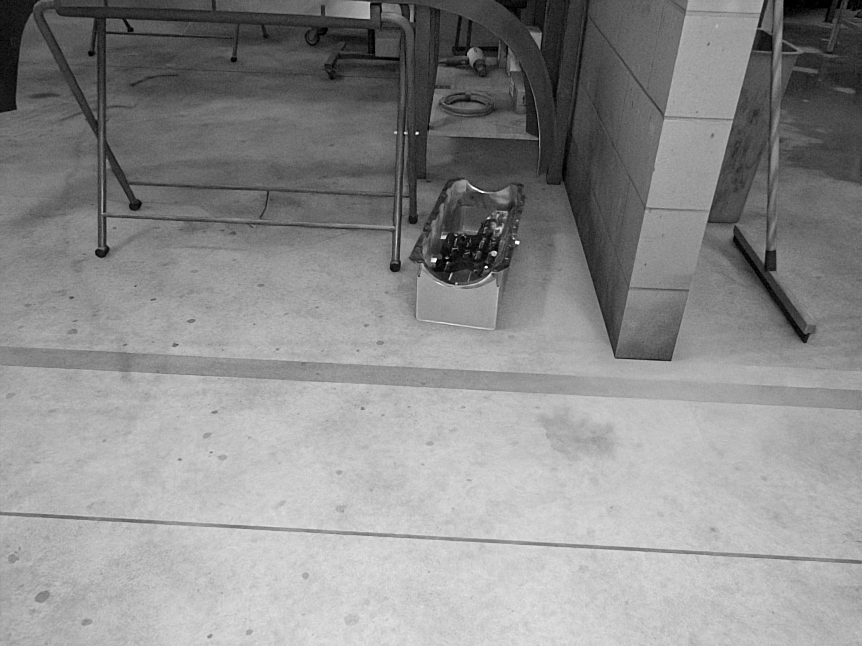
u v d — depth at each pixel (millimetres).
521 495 1428
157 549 1292
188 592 1220
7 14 2226
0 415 1580
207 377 1715
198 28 4986
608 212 1987
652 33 1625
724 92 1467
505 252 1920
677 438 1583
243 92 3717
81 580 1233
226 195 2613
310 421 1594
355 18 1783
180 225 2395
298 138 3151
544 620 1195
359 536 1330
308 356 1798
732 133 2353
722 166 2419
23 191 2589
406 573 1265
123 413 1597
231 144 3062
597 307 2036
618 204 1873
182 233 2346
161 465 1467
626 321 1768
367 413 1622
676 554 1317
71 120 3263
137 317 1923
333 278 2129
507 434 1577
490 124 2783
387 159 2968
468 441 1554
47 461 1467
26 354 1768
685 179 1569
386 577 1257
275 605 1204
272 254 2244
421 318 1947
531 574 1271
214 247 2271
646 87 1653
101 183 2165
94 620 1171
